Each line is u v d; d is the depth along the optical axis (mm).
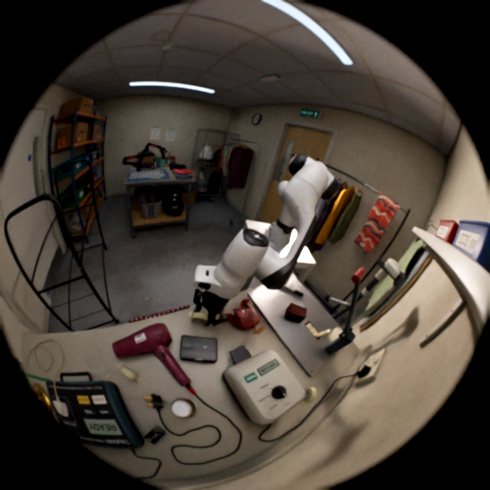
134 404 209
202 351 403
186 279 1722
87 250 1502
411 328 266
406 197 931
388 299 642
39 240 656
